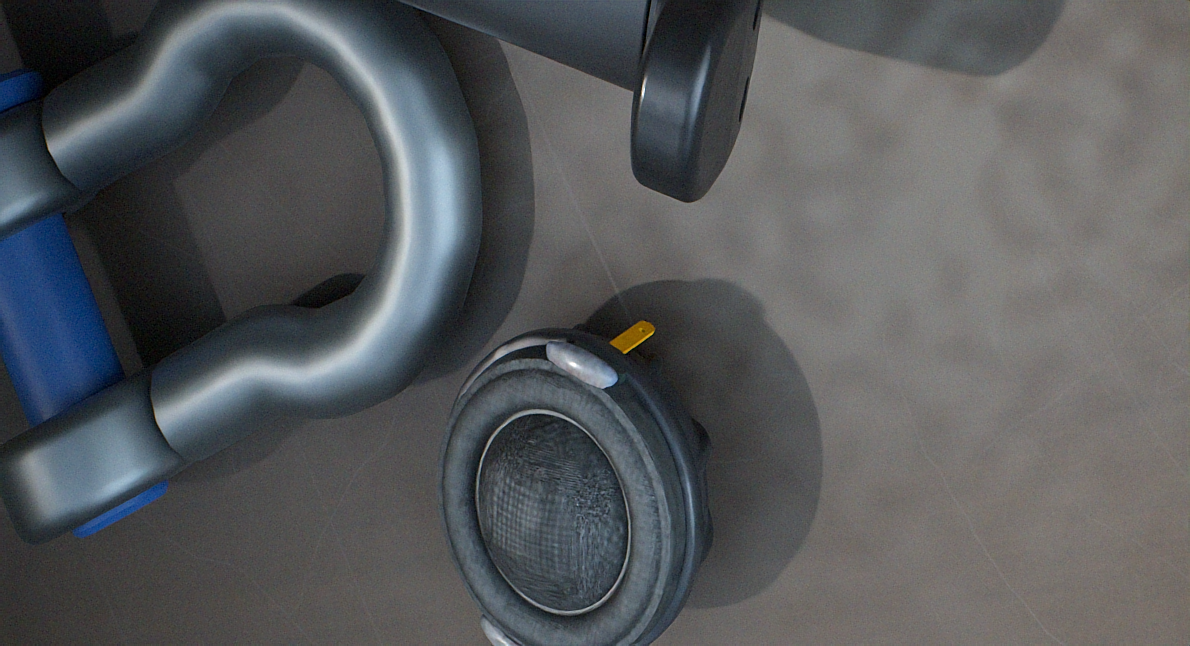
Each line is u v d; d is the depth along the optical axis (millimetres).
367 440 474
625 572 428
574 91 438
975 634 433
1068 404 416
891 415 429
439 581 475
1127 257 406
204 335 464
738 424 441
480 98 446
